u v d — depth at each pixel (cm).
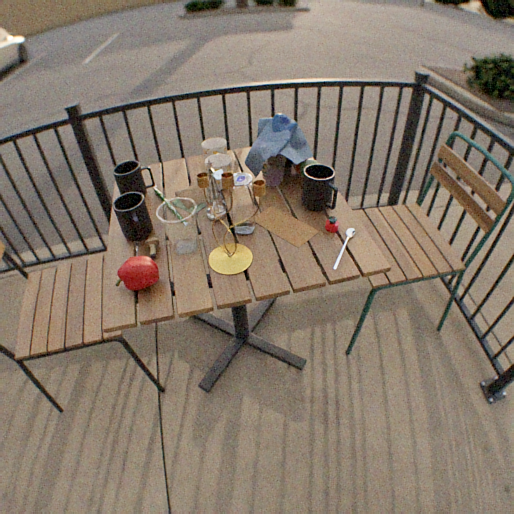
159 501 104.7
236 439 121.2
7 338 151.7
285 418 126.3
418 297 162.4
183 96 125.7
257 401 131.5
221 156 101.1
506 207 93.6
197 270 80.2
